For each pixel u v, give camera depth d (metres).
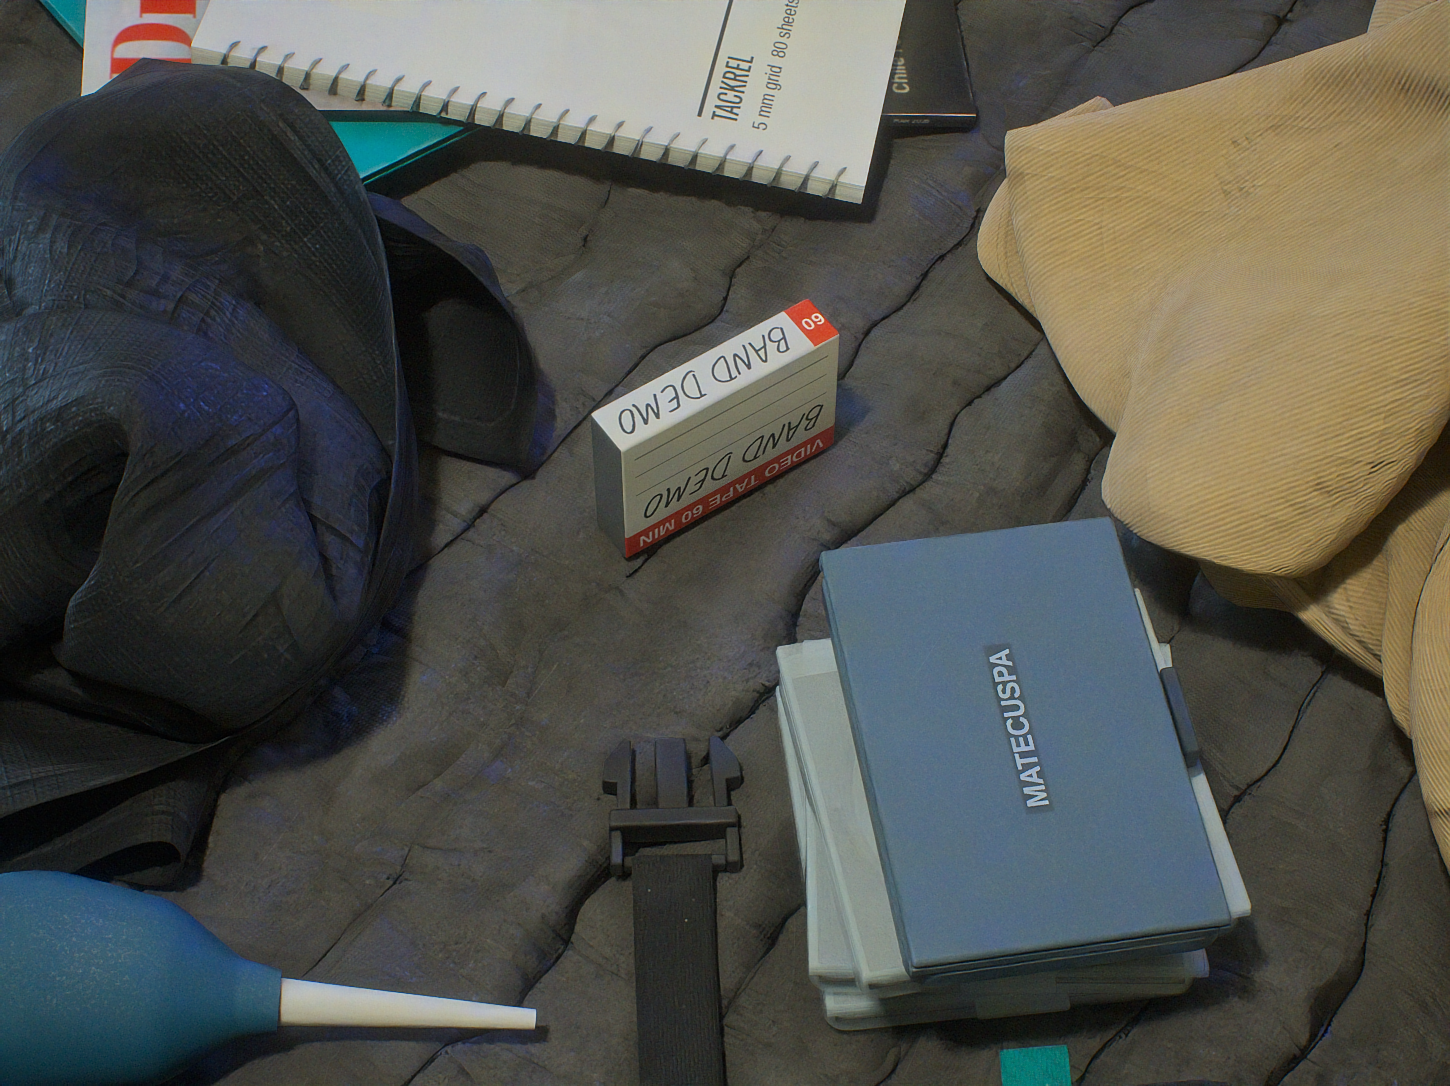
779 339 0.815
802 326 0.817
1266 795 0.796
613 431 0.797
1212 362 0.778
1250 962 0.759
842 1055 0.745
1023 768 0.721
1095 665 0.740
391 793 0.791
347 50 0.901
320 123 0.845
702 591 0.830
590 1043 0.749
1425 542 0.782
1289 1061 0.745
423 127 0.903
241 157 0.848
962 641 0.743
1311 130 0.816
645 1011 0.750
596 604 0.830
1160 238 0.845
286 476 0.757
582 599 0.832
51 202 0.820
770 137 0.897
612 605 0.830
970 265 0.900
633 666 0.816
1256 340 0.773
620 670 0.815
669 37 0.919
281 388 0.766
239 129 0.846
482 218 0.913
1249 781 0.799
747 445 0.830
